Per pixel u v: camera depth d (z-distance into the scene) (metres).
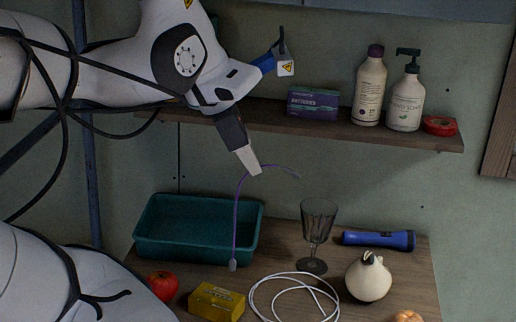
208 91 0.953
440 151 1.460
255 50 1.430
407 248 1.510
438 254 1.620
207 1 1.392
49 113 1.582
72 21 1.458
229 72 0.956
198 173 1.604
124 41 0.889
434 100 1.428
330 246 1.529
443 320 1.718
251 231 1.562
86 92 0.887
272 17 1.389
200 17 0.918
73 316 0.750
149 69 0.845
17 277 0.618
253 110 1.406
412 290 1.395
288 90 1.465
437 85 1.411
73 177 1.663
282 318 1.288
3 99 0.650
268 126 1.342
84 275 0.748
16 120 1.605
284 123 1.352
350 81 1.434
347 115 1.413
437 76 1.401
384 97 1.441
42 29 0.675
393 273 1.447
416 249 1.540
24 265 0.627
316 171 1.555
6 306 0.618
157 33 0.859
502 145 1.443
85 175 1.655
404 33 1.366
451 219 1.567
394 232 1.526
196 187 1.625
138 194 1.660
